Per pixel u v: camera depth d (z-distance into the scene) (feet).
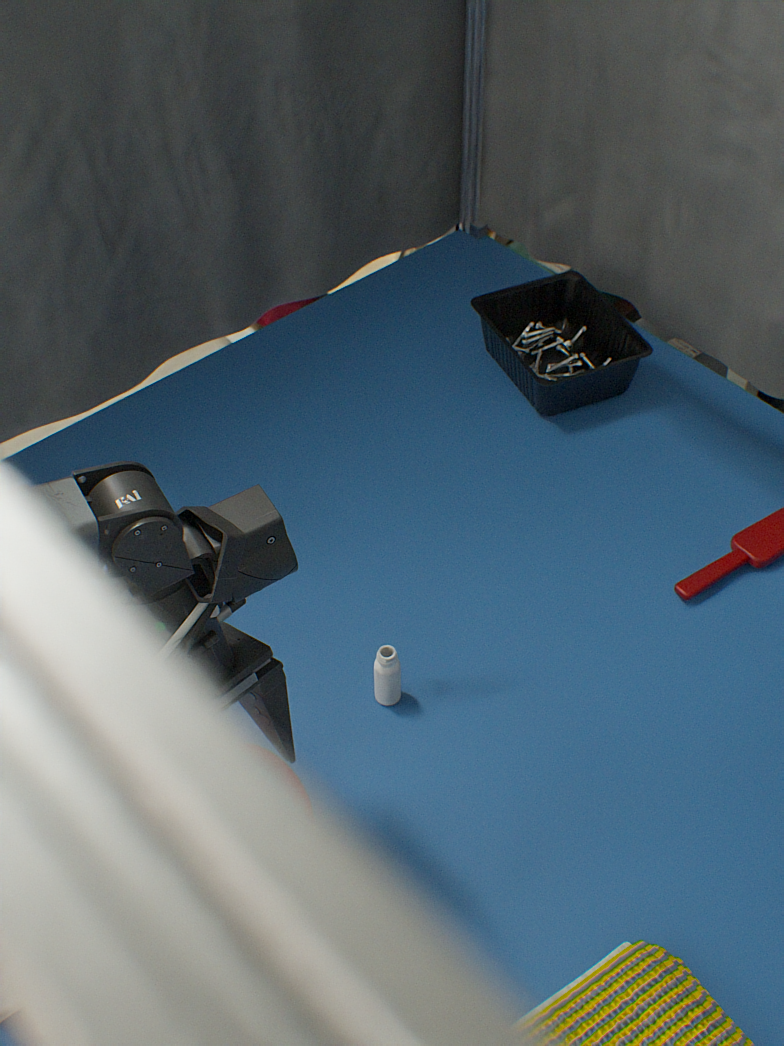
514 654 4.134
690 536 4.499
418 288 5.565
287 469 4.758
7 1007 0.258
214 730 0.250
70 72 4.154
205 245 4.984
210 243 4.990
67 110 4.220
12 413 4.821
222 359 5.226
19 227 4.334
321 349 5.266
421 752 3.870
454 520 4.564
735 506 4.602
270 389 5.087
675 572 4.379
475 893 3.538
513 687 4.040
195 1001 0.214
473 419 4.949
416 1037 0.207
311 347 5.276
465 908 3.506
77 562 0.282
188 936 0.235
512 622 4.229
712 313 5.086
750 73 4.371
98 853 0.248
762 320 4.886
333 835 0.234
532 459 4.786
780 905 3.499
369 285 5.583
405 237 5.721
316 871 0.228
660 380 5.109
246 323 5.354
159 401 5.042
